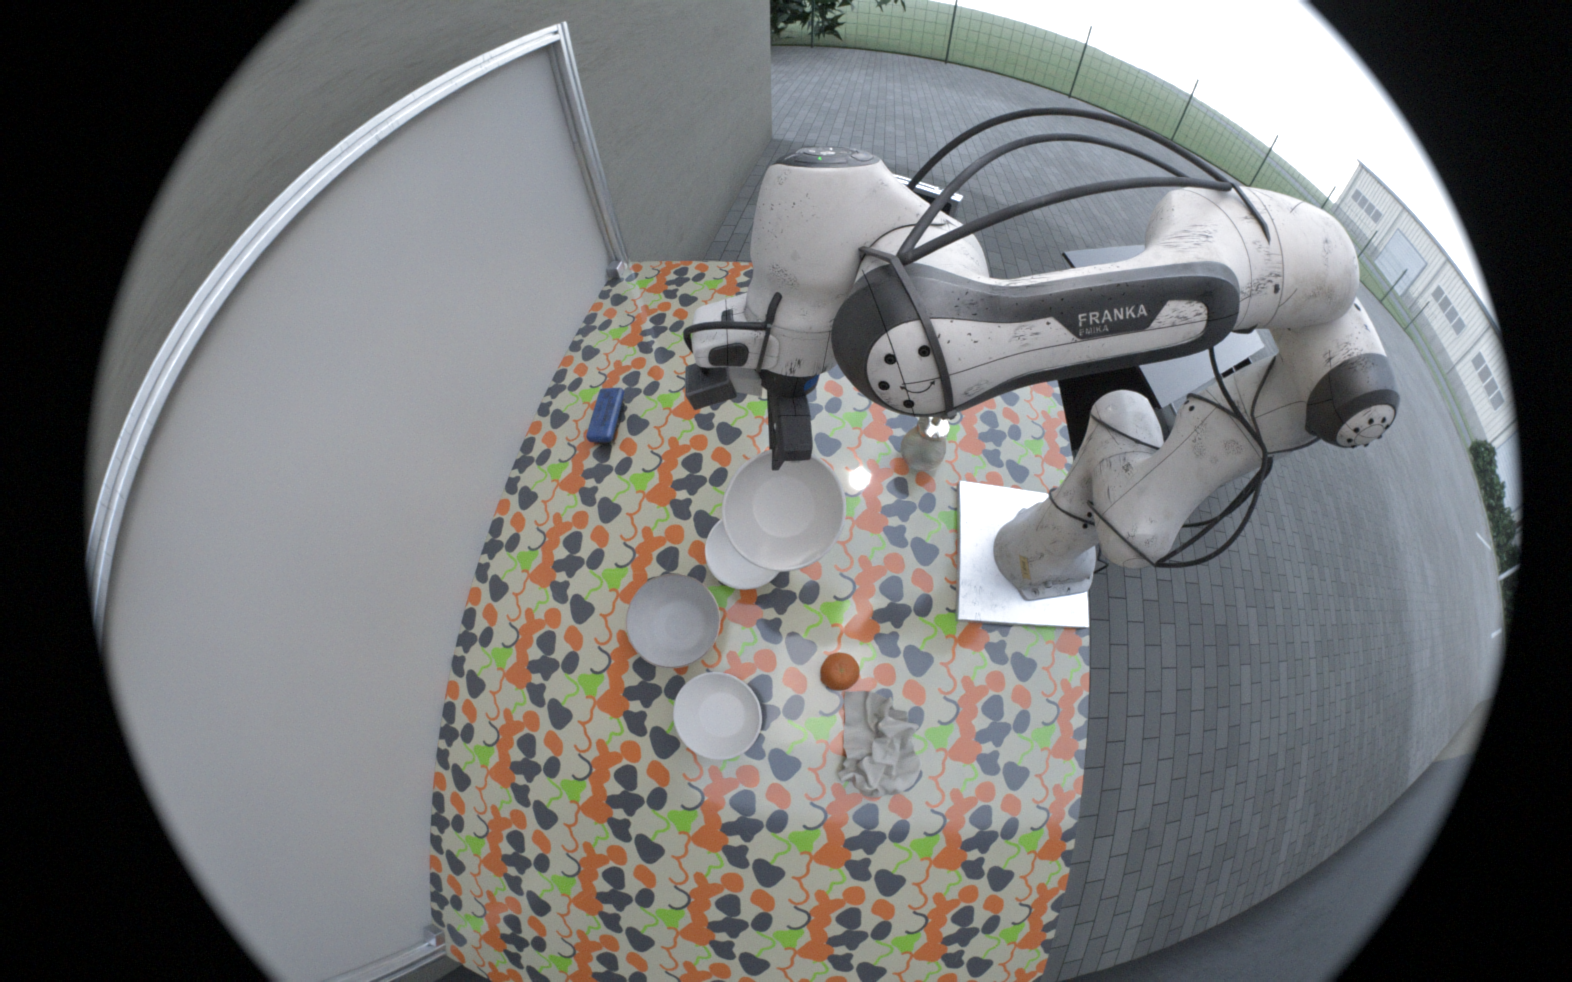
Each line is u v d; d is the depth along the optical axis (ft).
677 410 3.128
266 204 0.755
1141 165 12.877
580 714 2.276
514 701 2.274
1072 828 1.985
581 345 3.414
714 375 1.292
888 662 2.452
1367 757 3.344
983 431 3.098
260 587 0.956
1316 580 5.191
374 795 1.442
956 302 0.679
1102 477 1.626
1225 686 4.582
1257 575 5.292
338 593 1.439
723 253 7.872
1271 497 5.937
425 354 1.889
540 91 1.924
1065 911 3.491
